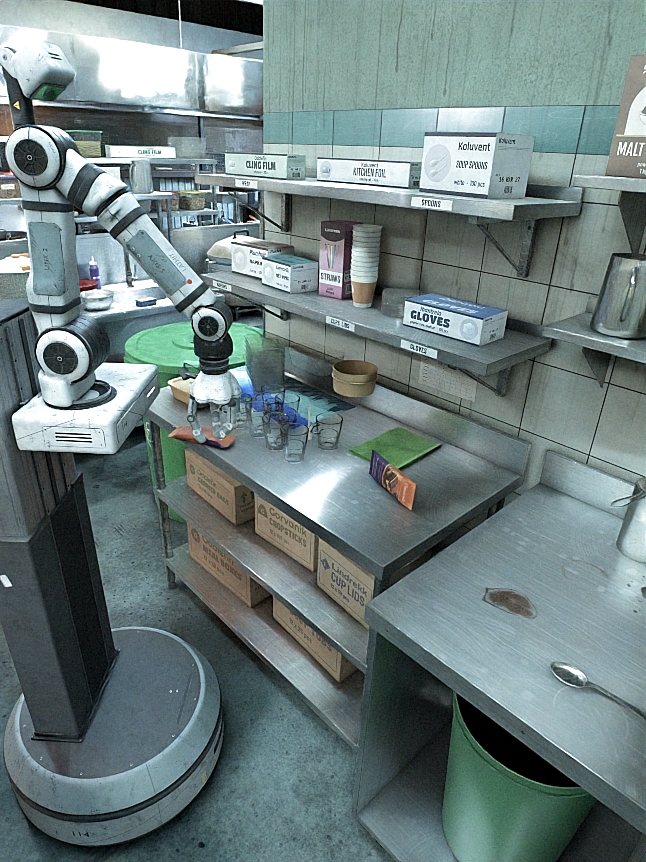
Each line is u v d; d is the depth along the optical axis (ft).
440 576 3.871
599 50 3.802
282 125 6.252
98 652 5.169
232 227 13.625
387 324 4.863
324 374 6.775
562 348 4.625
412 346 4.480
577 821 3.728
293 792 5.292
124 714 5.034
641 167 3.421
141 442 11.494
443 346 4.362
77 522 4.627
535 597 3.712
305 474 5.031
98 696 5.163
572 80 3.985
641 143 3.385
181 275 3.389
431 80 4.790
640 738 2.798
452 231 5.069
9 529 3.853
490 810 3.800
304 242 6.530
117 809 4.479
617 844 4.518
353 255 5.165
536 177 4.380
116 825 4.540
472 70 4.502
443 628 3.442
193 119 29.709
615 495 4.546
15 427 3.569
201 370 3.684
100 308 9.996
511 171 3.961
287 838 4.919
